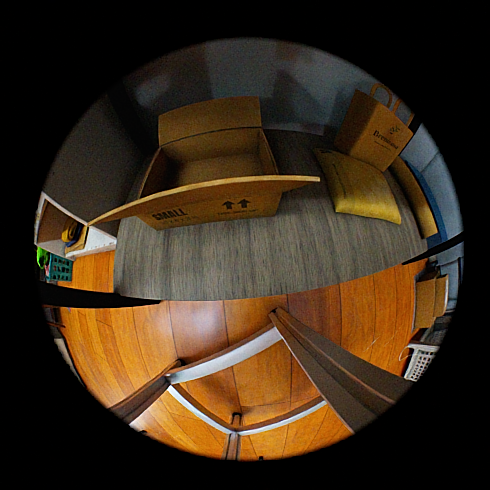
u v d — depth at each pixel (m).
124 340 0.349
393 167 0.305
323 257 0.244
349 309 0.386
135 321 0.379
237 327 0.386
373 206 0.237
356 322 0.369
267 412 0.270
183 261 0.246
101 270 0.432
